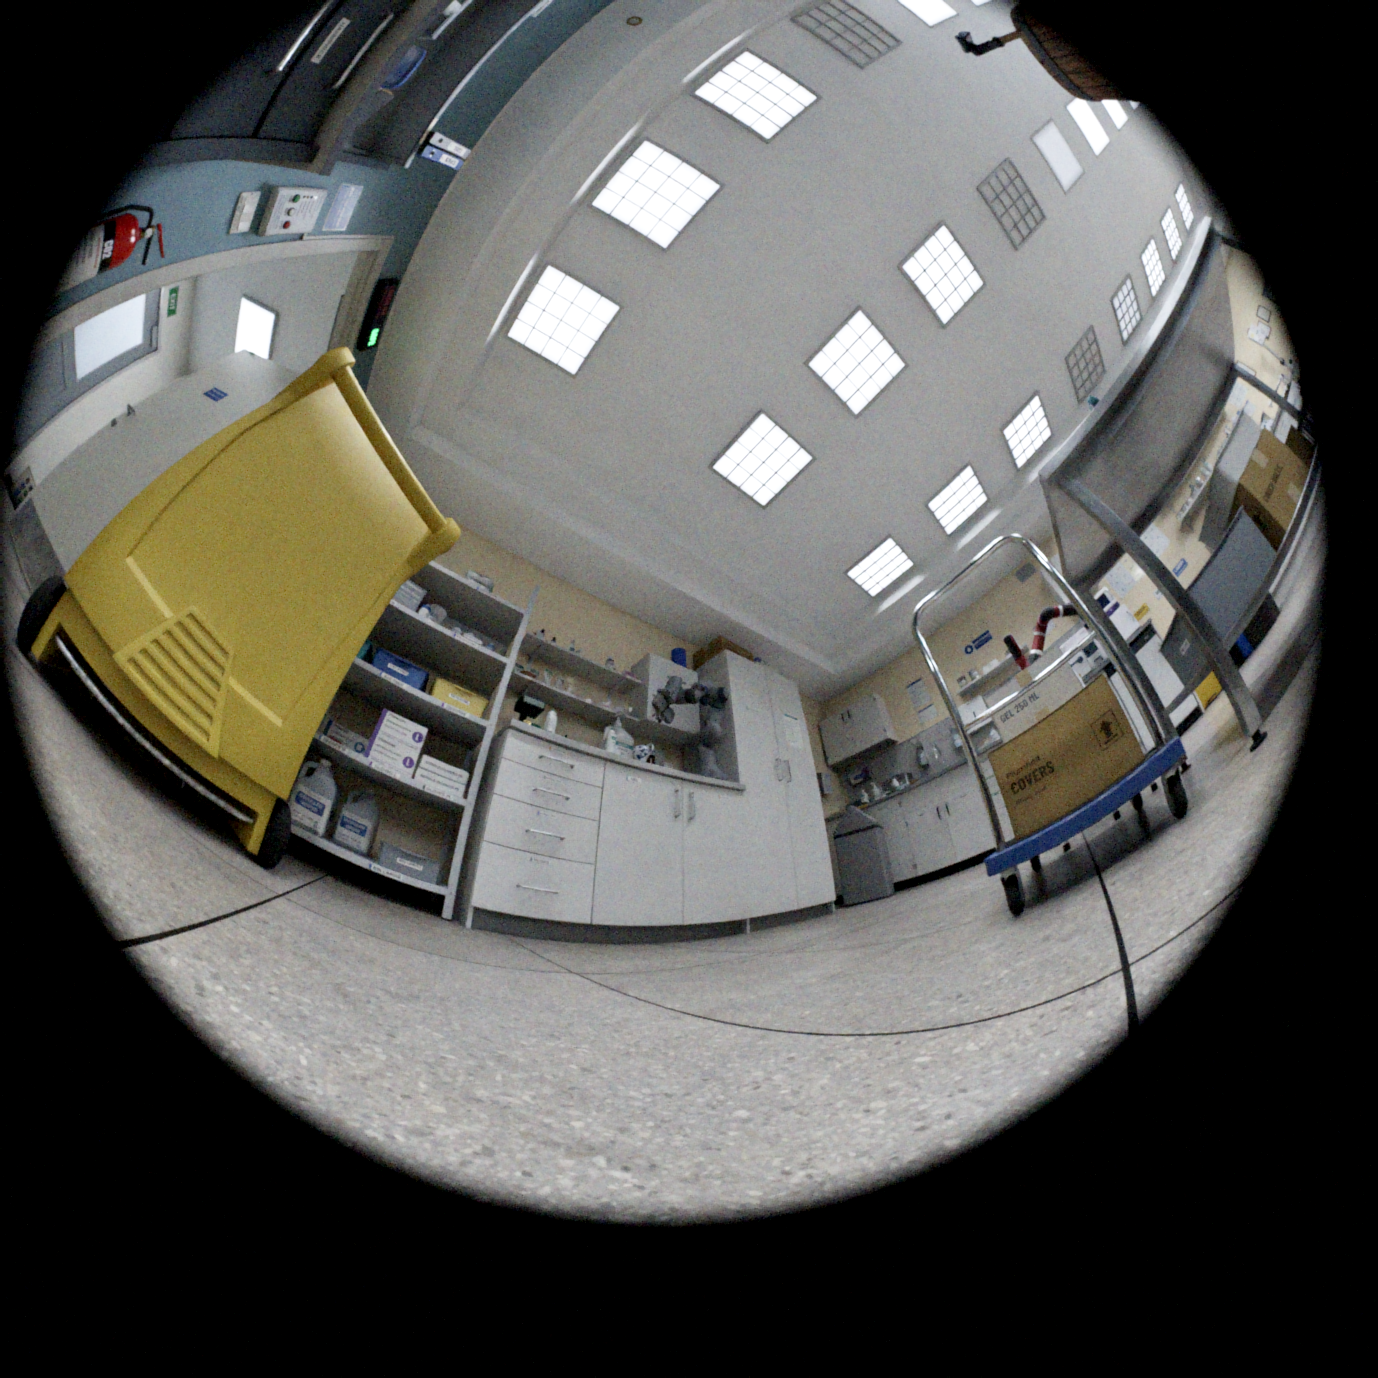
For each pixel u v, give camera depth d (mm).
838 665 3953
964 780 2049
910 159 1153
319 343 1693
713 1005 331
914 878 1907
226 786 353
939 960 277
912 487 2830
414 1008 155
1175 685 780
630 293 2013
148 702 227
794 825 2010
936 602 3217
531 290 1946
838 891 2302
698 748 2155
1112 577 1811
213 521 477
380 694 1385
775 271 1877
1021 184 933
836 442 2630
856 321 2025
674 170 1447
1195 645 249
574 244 1786
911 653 3629
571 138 1163
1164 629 1166
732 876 1491
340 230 796
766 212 1620
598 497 2775
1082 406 1982
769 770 2237
